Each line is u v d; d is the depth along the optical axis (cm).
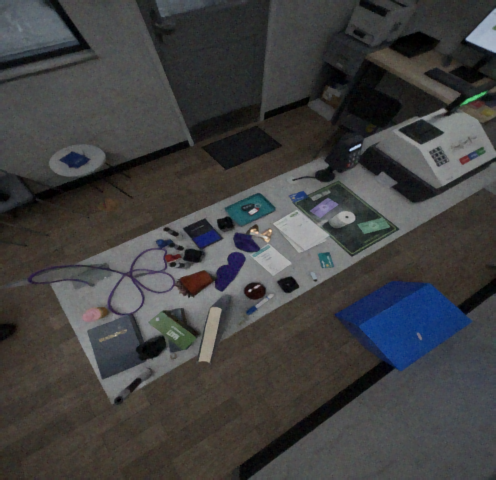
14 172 144.1
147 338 59.5
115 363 55.0
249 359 134.5
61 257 158.6
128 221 171.6
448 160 66.8
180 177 190.2
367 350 137.9
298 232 72.3
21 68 99.6
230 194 184.0
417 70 142.4
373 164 81.3
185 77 141.2
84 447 116.2
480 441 74.9
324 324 143.7
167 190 184.4
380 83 196.0
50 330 138.9
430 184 70.0
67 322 141.0
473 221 178.1
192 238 70.8
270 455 111.5
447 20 139.3
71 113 127.4
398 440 88.2
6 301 145.4
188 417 122.3
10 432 118.1
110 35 103.6
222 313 43.6
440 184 67.4
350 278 156.6
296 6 133.3
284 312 146.2
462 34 138.4
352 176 83.8
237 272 66.6
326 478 88.1
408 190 77.1
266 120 221.7
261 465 108.6
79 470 112.5
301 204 78.1
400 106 118.7
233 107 186.5
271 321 143.8
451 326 115.3
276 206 77.6
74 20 93.4
